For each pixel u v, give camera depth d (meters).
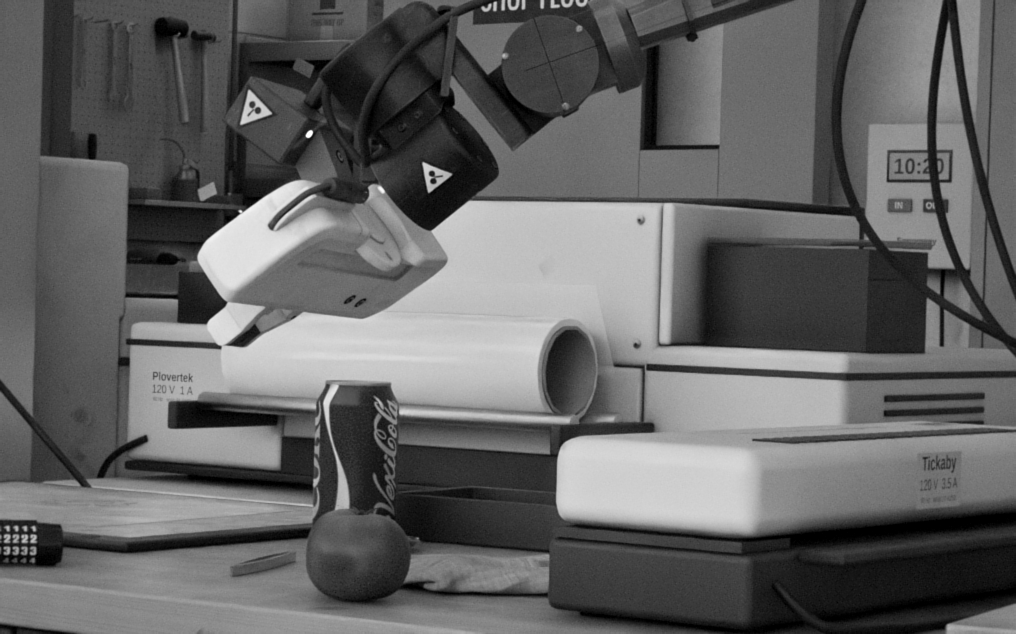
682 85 4.799
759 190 4.530
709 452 1.674
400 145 1.656
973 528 1.895
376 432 2.146
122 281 2.970
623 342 2.462
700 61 4.780
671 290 2.437
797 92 4.485
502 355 2.392
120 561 1.986
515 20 4.867
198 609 1.765
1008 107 3.967
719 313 2.458
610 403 2.469
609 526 1.716
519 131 1.653
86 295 2.928
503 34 4.885
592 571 1.715
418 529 2.205
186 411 2.575
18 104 2.704
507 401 2.396
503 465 2.532
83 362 2.927
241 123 1.682
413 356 2.444
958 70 1.721
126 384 2.979
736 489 1.660
